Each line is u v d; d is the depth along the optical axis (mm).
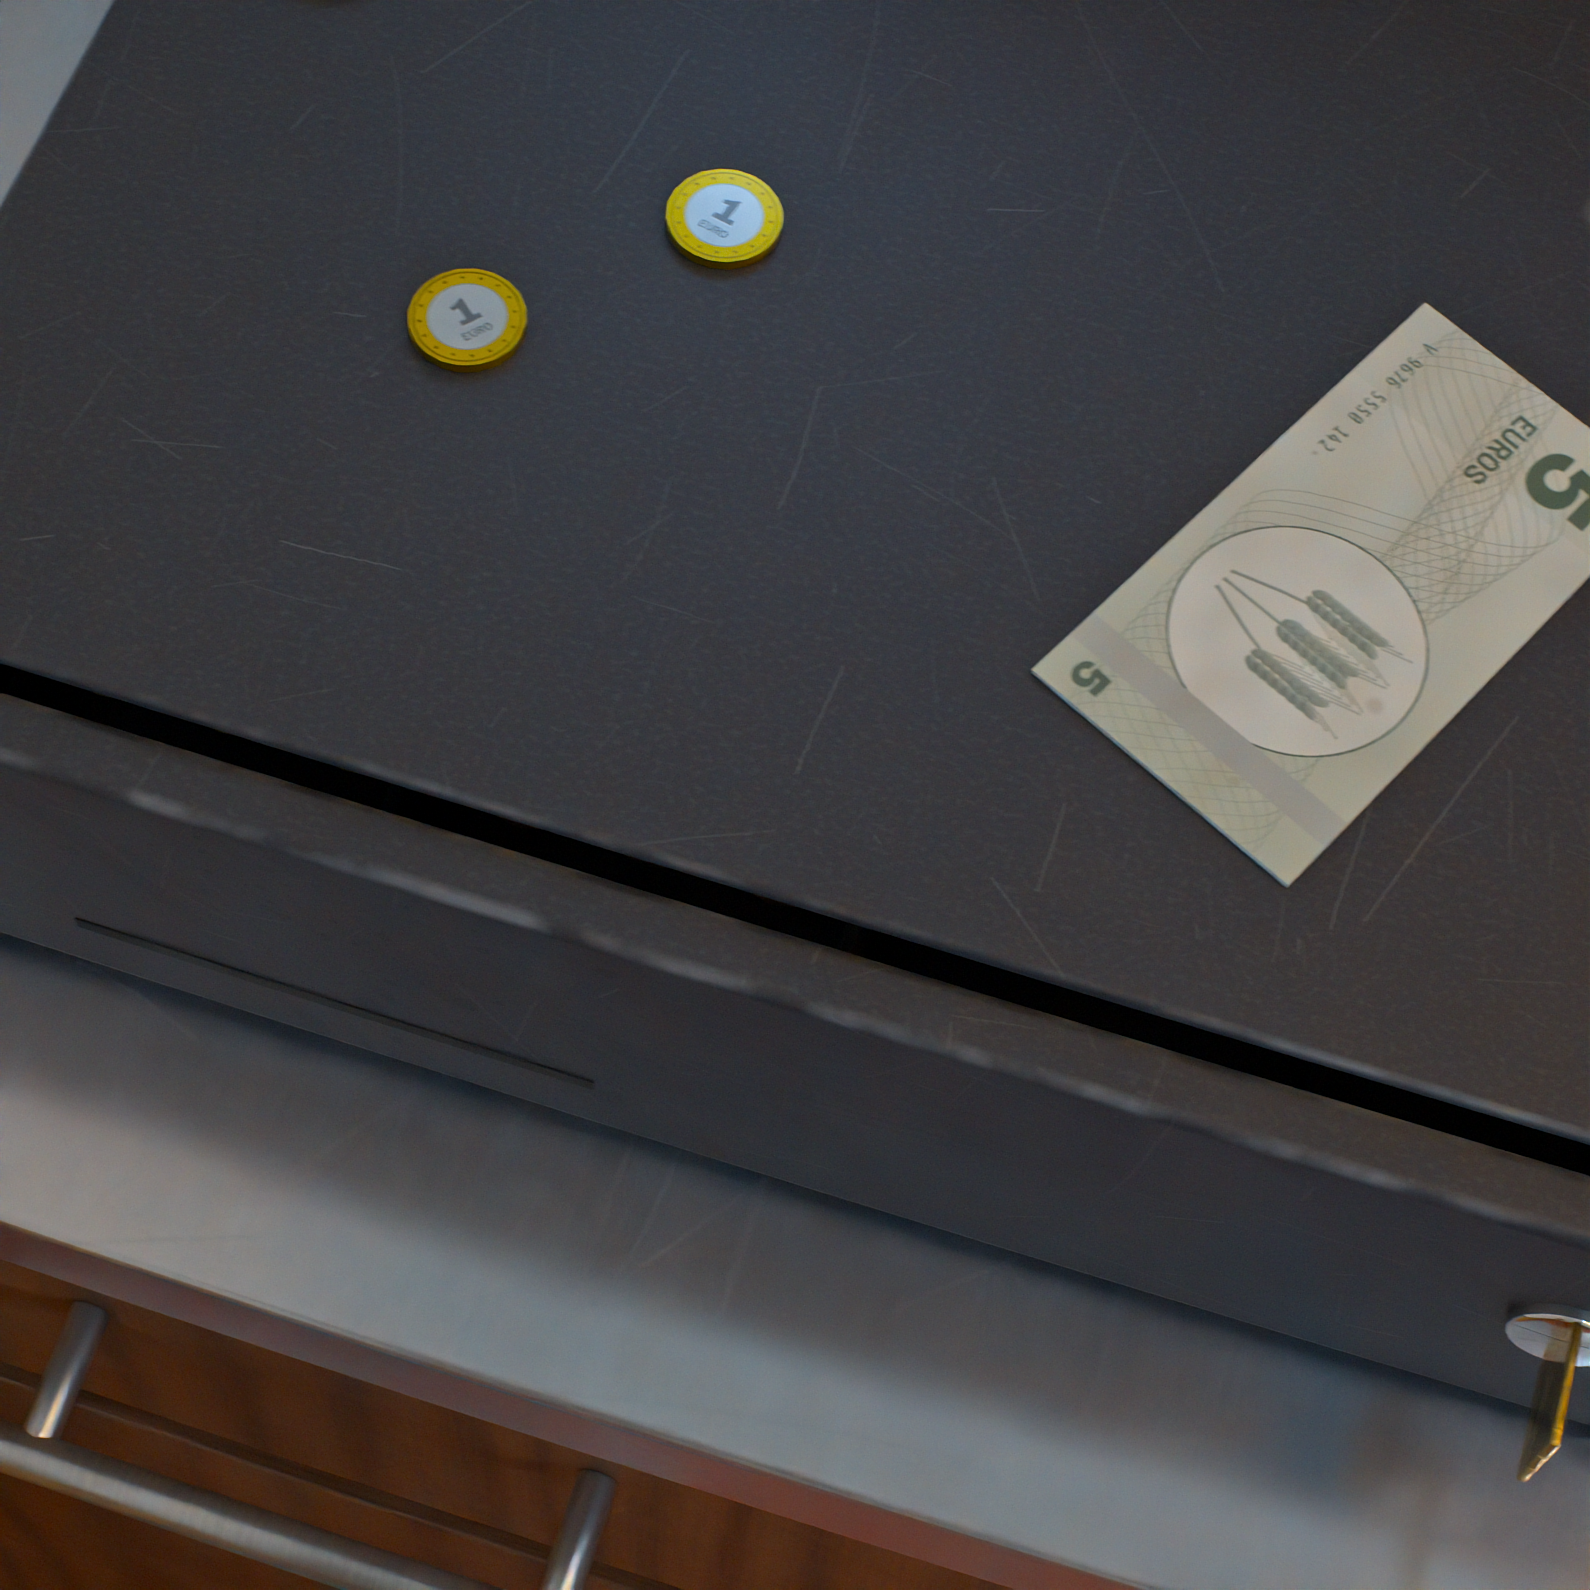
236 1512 713
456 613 581
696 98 641
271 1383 746
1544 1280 559
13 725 572
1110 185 636
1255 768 573
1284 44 657
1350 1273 582
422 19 647
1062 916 559
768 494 597
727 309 617
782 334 615
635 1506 740
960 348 615
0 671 653
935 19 654
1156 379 614
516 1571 836
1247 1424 620
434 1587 707
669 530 592
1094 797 570
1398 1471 617
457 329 608
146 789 568
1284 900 563
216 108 634
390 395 603
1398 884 565
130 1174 632
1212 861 565
